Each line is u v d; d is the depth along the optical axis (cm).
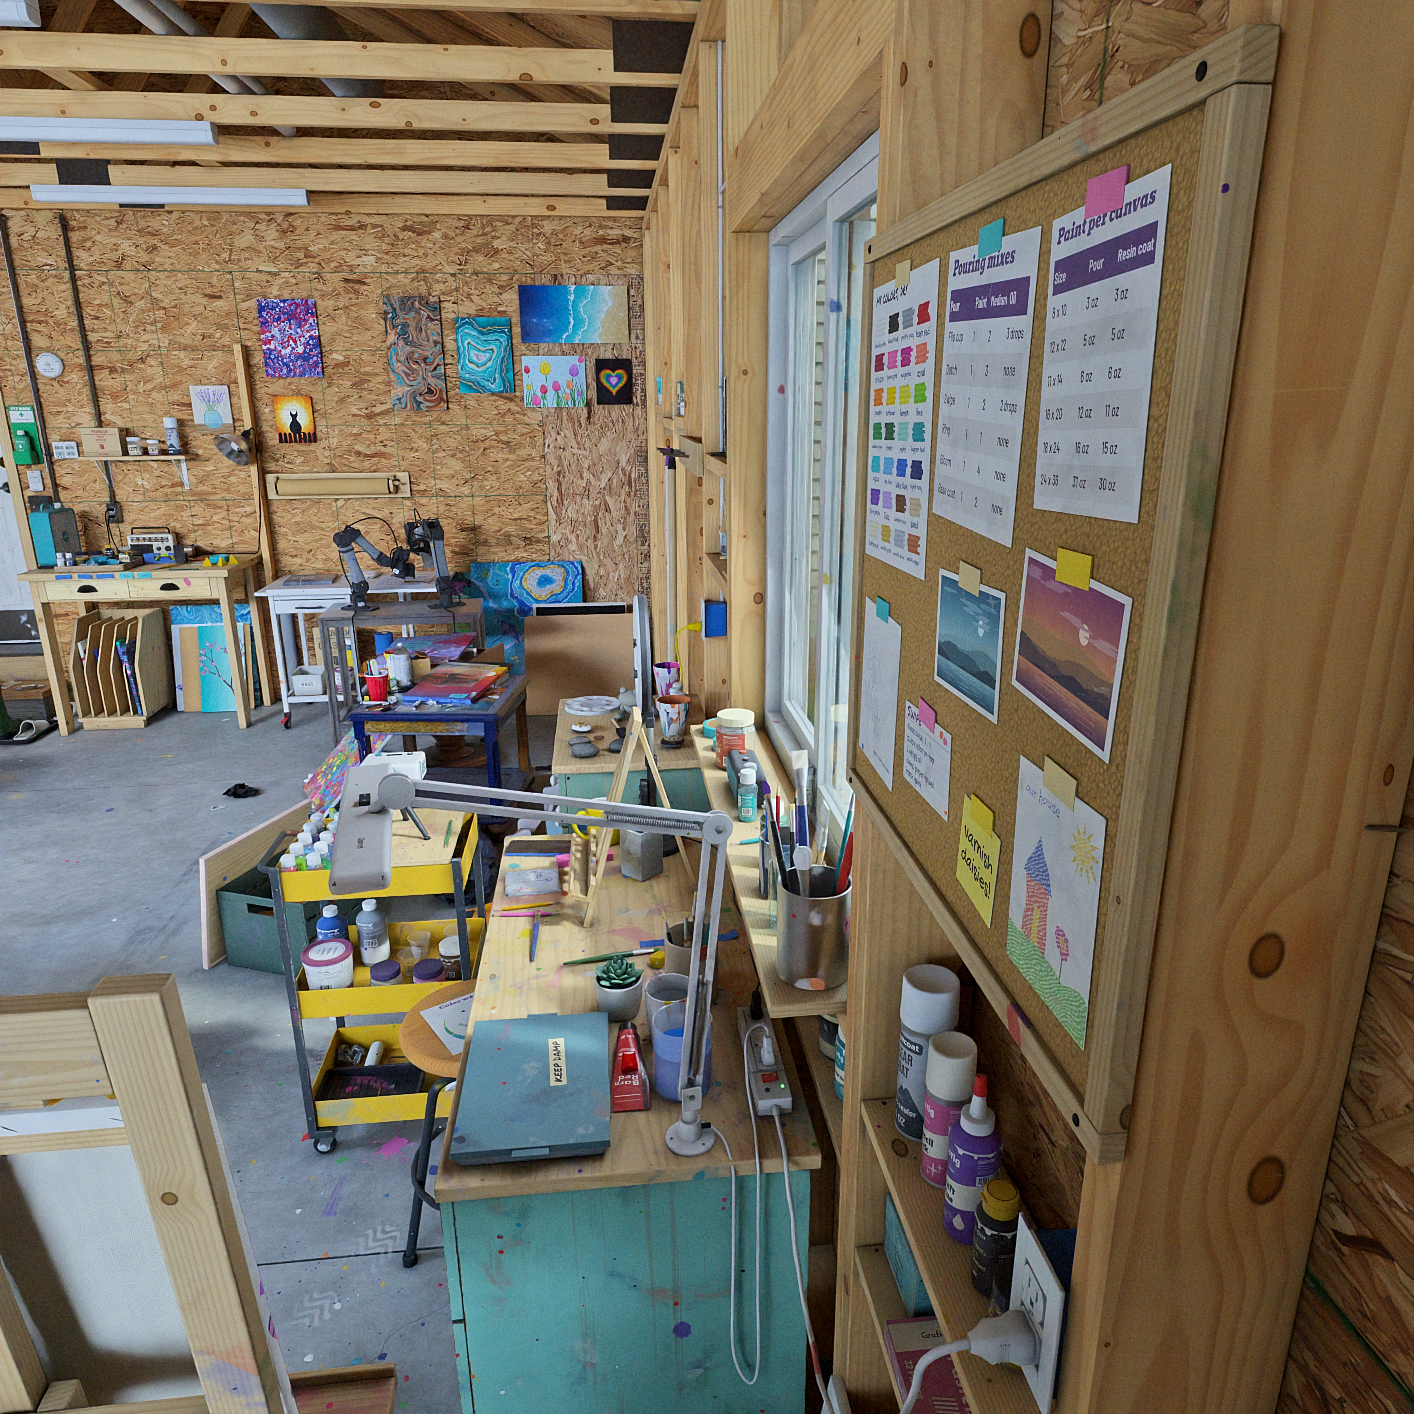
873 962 120.7
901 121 94.3
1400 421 48.7
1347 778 54.2
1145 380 51.3
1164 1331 64.9
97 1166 76.7
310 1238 222.8
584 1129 141.7
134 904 370.4
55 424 561.1
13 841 423.6
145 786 483.0
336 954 235.2
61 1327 83.7
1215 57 43.8
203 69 299.3
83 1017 63.6
